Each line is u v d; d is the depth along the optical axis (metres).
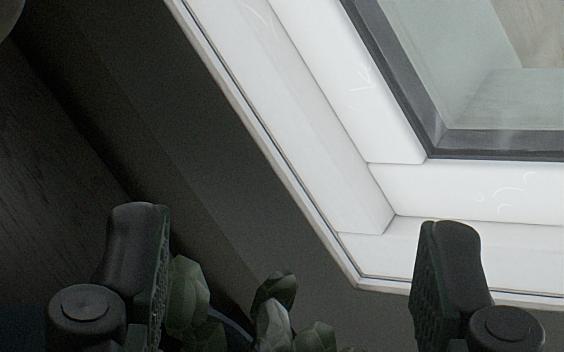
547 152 0.569
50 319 0.230
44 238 0.653
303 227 0.651
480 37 0.769
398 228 0.640
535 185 0.574
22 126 0.645
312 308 0.710
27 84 0.648
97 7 0.601
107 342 0.229
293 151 0.624
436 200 0.620
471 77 0.743
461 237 0.272
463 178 0.597
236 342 0.564
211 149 0.641
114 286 0.242
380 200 0.639
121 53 0.619
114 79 0.651
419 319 0.273
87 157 0.678
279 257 0.686
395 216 0.649
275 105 0.603
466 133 0.608
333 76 0.591
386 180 0.629
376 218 0.636
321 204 0.646
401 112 0.594
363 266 0.669
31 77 0.650
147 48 0.605
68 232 0.666
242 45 0.582
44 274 0.652
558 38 1.076
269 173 0.630
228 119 0.613
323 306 0.702
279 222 0.659
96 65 0.649
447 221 0.277
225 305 0.770
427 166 0.606
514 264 0.601
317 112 0.603
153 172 0.698
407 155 0.606
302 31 0.578
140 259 0.250
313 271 0.679
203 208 0.701
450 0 0.729
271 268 0.700
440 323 0.252
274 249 0.683
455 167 0.596
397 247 0.640
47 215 0.656
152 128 0.655
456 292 0.255
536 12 1.048
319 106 0.604
